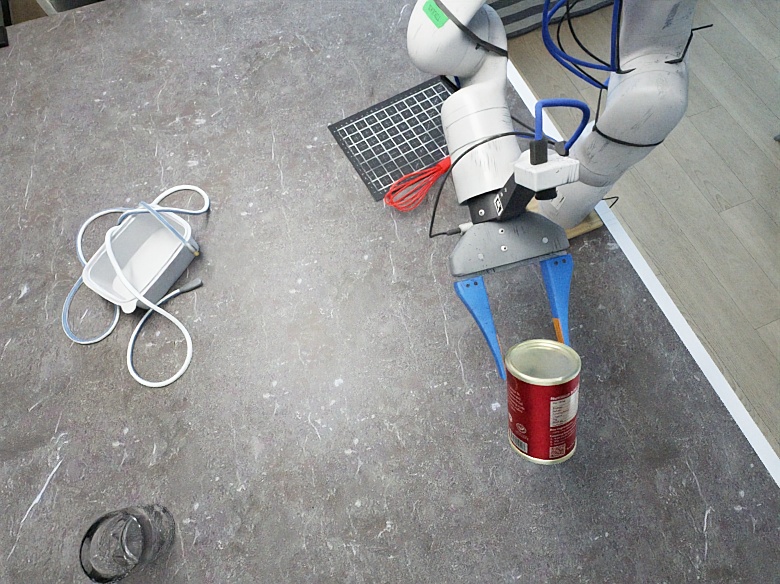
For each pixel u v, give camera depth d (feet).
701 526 2.102
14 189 2.812
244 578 2.039
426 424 2.278
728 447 2.228
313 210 2.740
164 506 2.150
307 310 2.506
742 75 6.169
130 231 2.523
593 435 2.253
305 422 2.286
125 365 2.400
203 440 2.258
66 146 2.930
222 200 2.771
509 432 1.549
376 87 3.094
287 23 3.325
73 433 2.275
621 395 2.324
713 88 6.089
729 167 5.621
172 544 2.091
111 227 2.708
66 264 2.620
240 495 2.165
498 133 1.336
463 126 1.356
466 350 2.416
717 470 2.190
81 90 3.103
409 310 2.501
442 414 2.296
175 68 3.171
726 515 2.118
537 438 1.412
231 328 2.471
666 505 2.135
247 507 2.146
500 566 2.049
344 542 2.089
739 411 2.300
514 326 2.463
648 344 2.421
